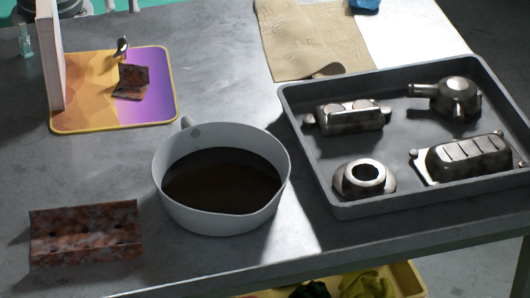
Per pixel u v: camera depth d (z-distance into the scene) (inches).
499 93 70.73
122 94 72.07
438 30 78.80
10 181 65.87
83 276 59.92
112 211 63.28
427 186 65.53
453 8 143.90
